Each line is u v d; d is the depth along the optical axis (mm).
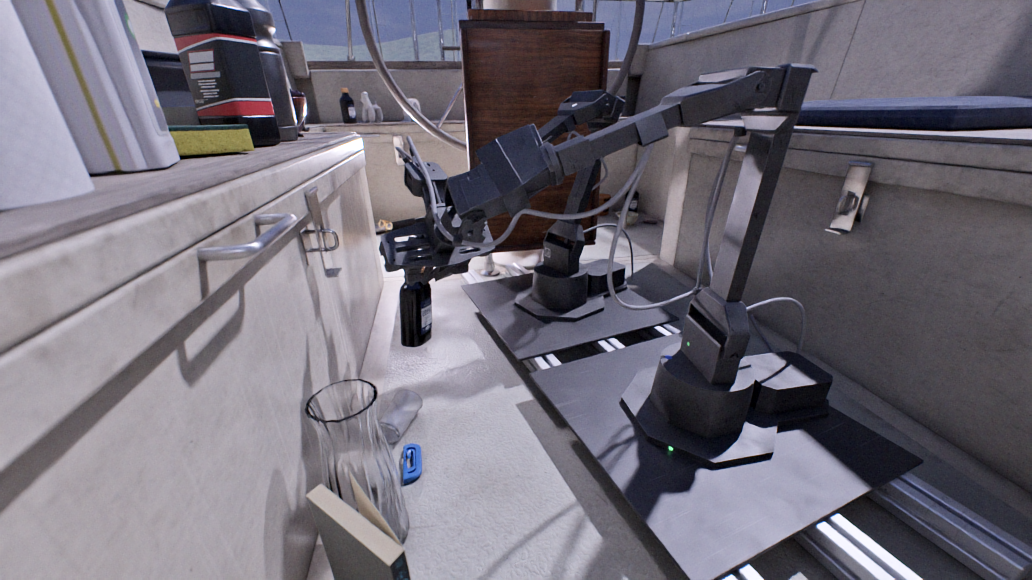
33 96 222
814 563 445
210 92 545
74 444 193
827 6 1242
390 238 500
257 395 375
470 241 484
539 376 689
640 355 742
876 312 688
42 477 177
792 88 382
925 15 1007
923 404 632
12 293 155
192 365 286
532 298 944
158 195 251
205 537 282
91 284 190
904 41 1052
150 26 1045
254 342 379
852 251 719
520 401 702
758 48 1479
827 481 487
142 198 237
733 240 493
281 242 466
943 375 603
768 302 569
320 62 1940
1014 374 526
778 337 881
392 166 1761
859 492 473
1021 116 640
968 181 539
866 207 688
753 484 485
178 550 255
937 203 590
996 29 881
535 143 423
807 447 536
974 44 917
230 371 334
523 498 527
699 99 390
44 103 229
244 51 539
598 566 447
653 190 1833
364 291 909
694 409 538
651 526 439
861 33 1156
